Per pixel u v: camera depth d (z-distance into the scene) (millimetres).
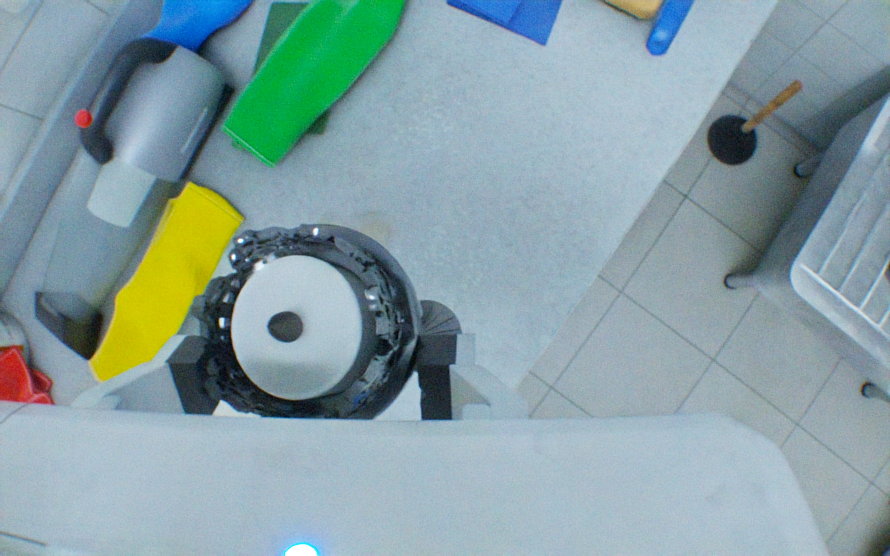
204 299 141
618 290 1413
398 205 571
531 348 547
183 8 589
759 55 1175
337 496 88
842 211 1080
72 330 564
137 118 509
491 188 557
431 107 568
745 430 95
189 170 606
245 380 152
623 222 536
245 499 87
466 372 133
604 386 1414
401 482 90
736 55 519
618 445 95
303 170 588
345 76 552
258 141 560
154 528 81
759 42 1132
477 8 548
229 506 86
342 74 550
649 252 1403
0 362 593
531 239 550
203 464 94
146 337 580
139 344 590
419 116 570
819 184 1012
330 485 90
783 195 1348
